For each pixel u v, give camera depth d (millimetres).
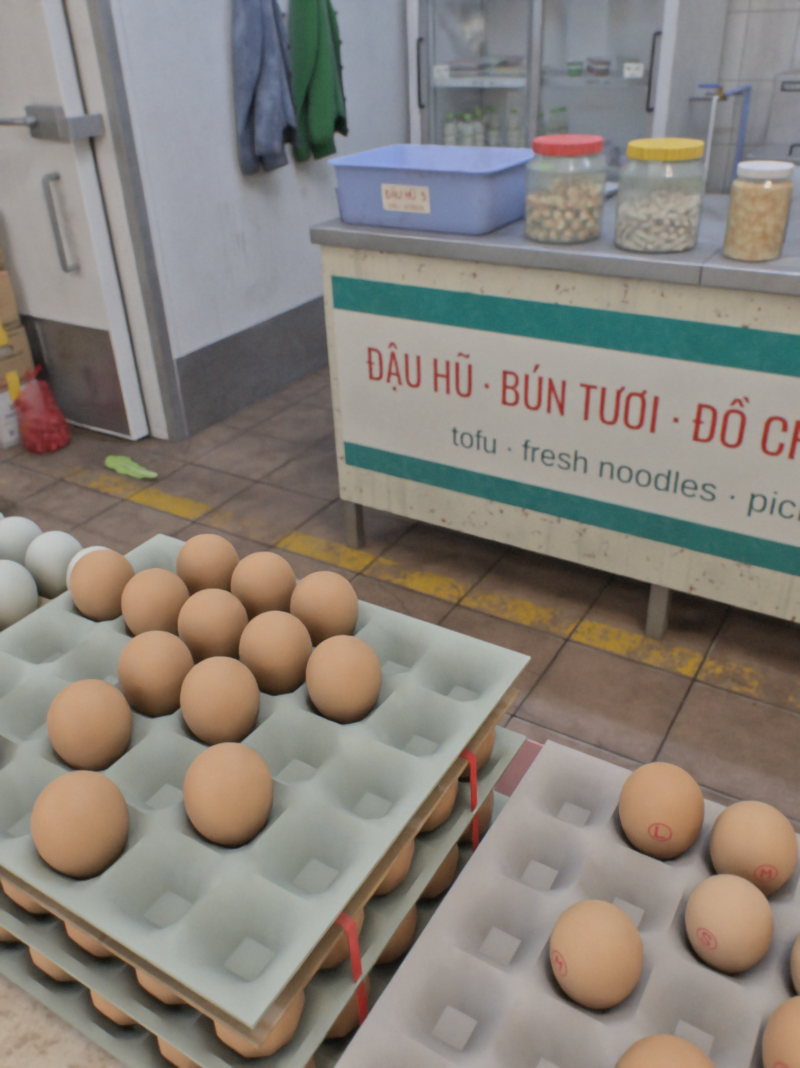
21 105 2683
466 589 2294
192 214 2947
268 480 2875
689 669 1986
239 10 2795
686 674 1971
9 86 2673
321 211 3526
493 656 528
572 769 533
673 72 3215
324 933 373
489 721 512
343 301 2101
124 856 409
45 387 3113
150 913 406
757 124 3752
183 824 427
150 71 2665
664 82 3224
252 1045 383
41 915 478
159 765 475
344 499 2404
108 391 3093
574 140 1743
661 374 1769
